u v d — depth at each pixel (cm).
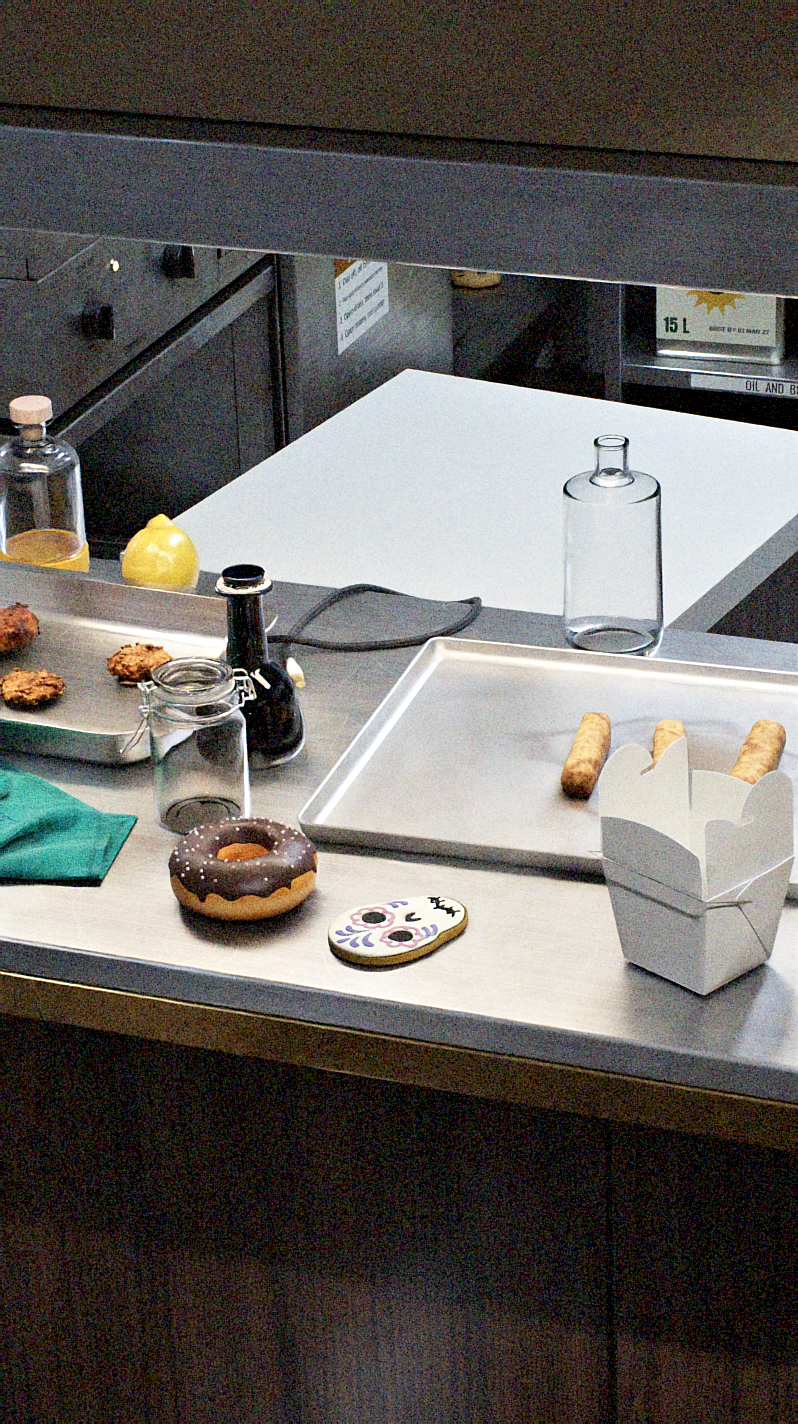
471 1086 225.3
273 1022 229.1
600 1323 253.3
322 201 220.5
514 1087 224.1
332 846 244.6
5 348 412.2
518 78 216.4
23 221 229.1
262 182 221.5
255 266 472.4
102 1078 260.8
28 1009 236.3
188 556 280.2
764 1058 216.8
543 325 584.7
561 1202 250.0
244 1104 256.9
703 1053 217.8
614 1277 252.8
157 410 490.3
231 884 232.8
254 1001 228.9
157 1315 268.8
